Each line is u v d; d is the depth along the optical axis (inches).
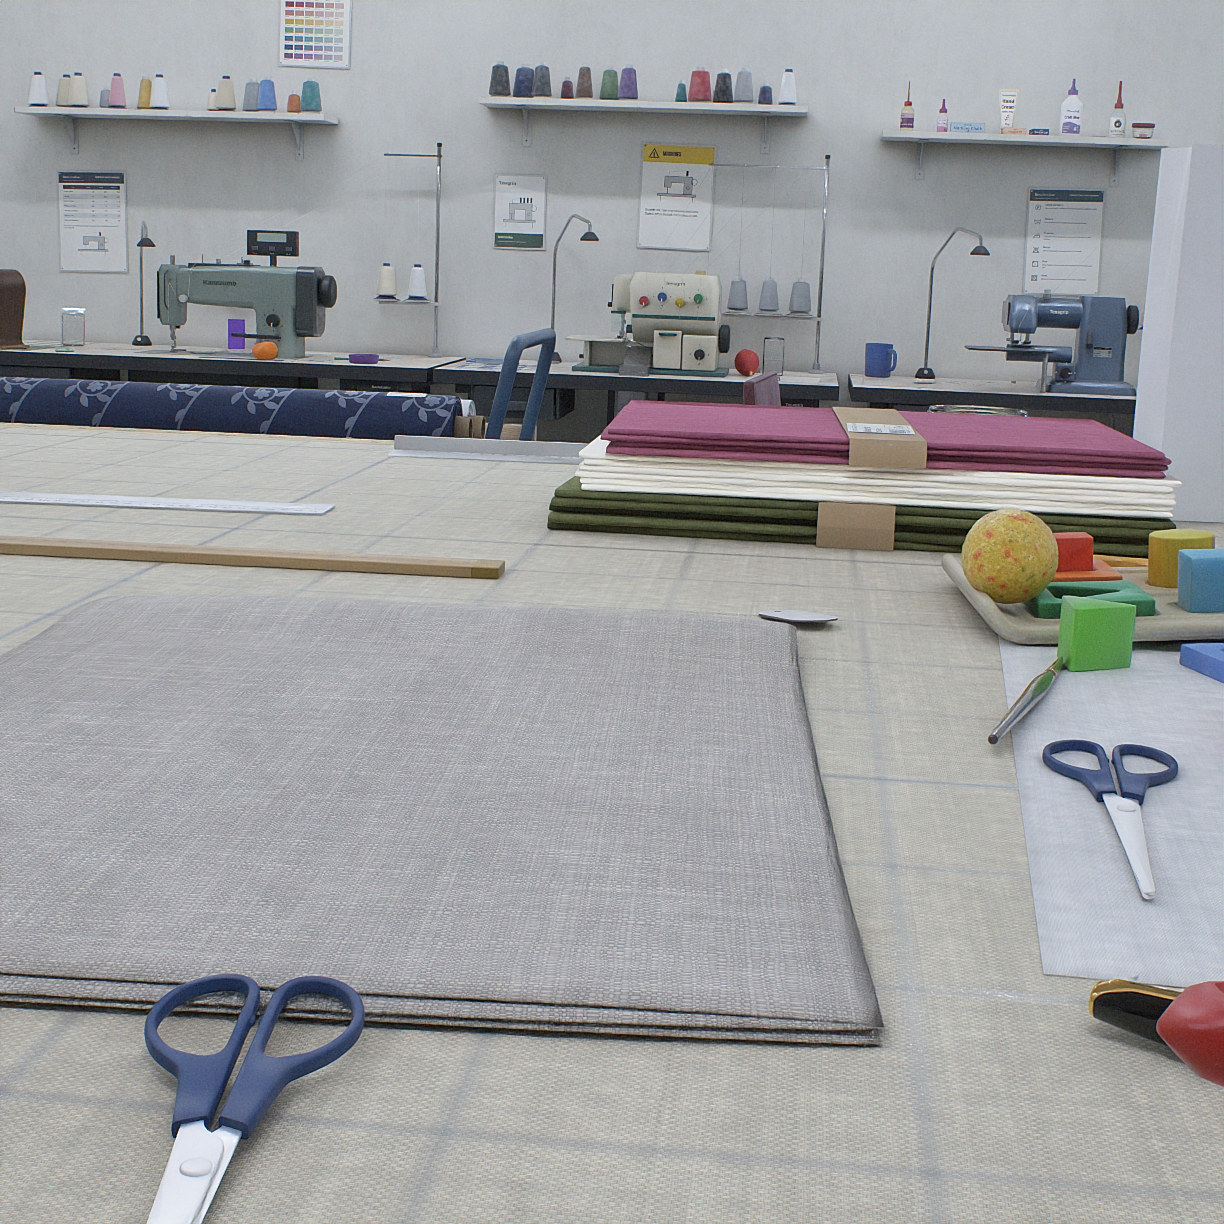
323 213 220.65
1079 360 201.35
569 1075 16.52
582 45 213.75
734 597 40.17
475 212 218.67
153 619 33.85
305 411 124.59
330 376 200.32
